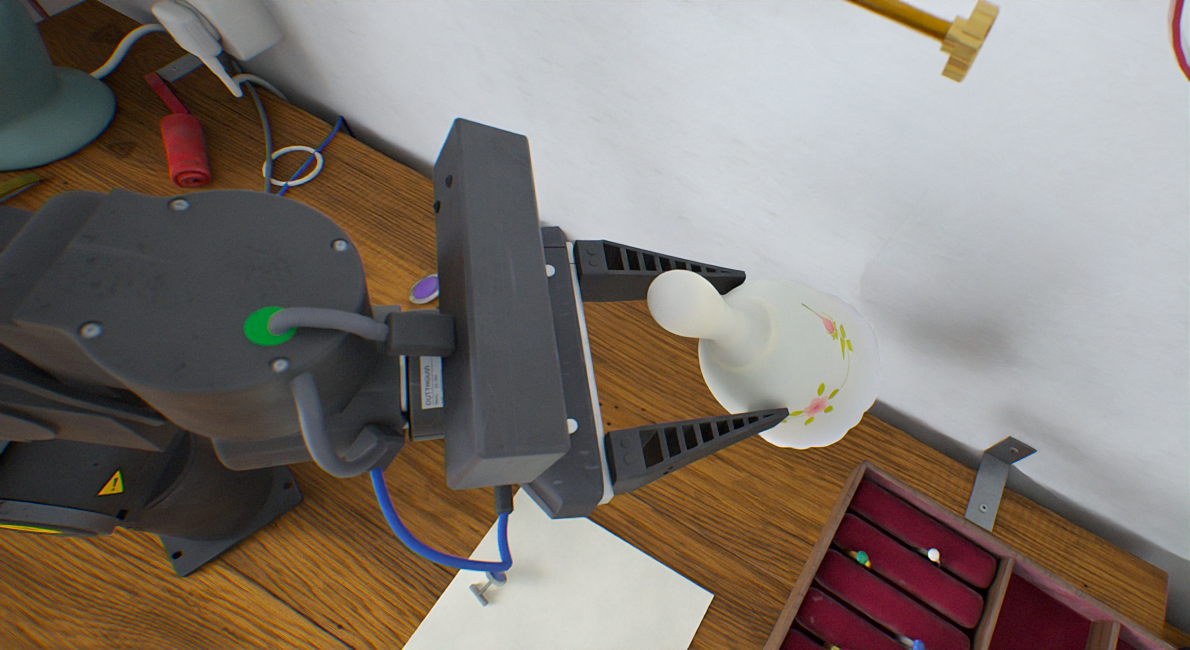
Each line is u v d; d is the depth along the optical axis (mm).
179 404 145
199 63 619
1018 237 323
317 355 152
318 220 166
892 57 278
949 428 521
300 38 541
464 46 431
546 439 167
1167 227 277
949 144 299
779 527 464
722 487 474
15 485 284
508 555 214
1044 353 386
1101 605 354
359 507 433
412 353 172
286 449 198
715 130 373
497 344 172
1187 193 261
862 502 375
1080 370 382
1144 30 221
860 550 361
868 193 352
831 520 367
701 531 455
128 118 576
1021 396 434
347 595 405
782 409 285
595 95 403
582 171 485
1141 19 219
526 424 165
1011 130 277
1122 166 265
